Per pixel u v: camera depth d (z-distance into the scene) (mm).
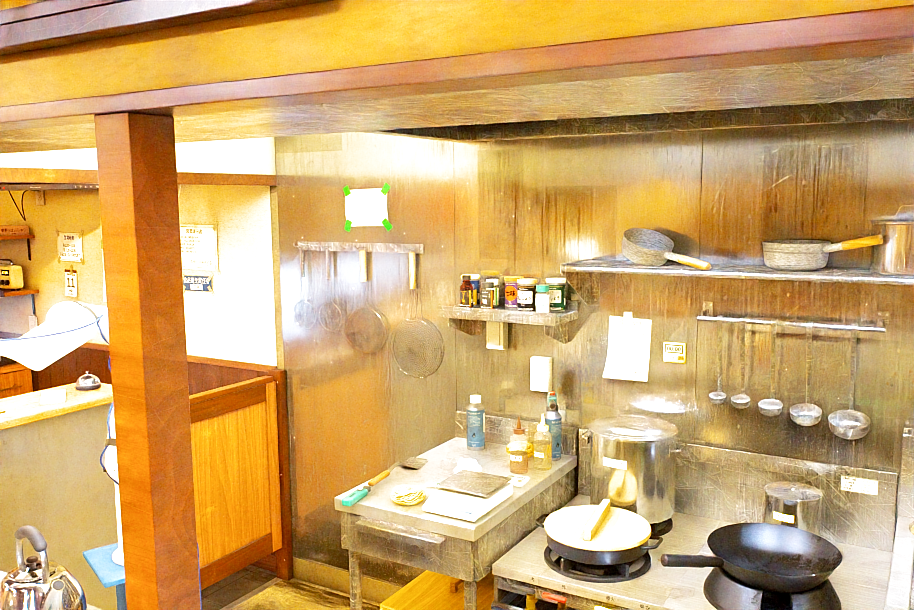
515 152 2921
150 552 722
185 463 743
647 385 2774
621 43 455
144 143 685
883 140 2333
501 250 2995
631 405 2811
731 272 2334
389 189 3215
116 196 689
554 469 2763
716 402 2564
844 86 671
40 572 1733
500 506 2435
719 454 2645
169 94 640
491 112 848
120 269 698
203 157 3155
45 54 721
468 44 510
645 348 2760
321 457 3562
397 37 535
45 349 1779
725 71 585
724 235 2587
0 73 758
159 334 710
